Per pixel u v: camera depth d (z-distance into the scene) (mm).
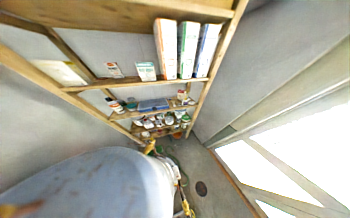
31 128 353
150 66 348
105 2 196
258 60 413
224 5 253
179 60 377
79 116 572
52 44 376
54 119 436
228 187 967
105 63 410
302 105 372
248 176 781
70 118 513
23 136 327
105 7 213
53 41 351
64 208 160
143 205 165
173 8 221
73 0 188
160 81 395
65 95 323
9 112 312
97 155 256
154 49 500
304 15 271
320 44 260
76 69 311
